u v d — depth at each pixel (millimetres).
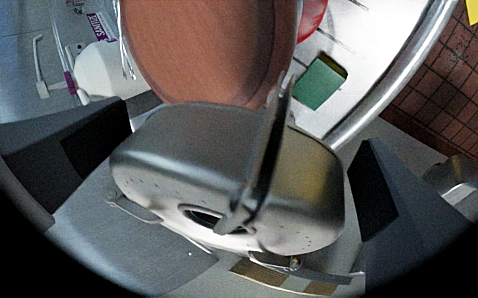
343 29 298
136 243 136
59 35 509
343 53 301
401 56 236
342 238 251
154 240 168
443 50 799
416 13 237
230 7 138
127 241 129
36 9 542
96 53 354
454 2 180
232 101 147
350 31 293
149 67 207
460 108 694
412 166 553
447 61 782
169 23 175
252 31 132
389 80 238
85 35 589
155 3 184
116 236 127
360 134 731
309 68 305
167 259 126
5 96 205
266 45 127
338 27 302
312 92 304
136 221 197
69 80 298
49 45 474
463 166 185
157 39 189
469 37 697
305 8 242
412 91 902
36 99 297
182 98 181
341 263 149
